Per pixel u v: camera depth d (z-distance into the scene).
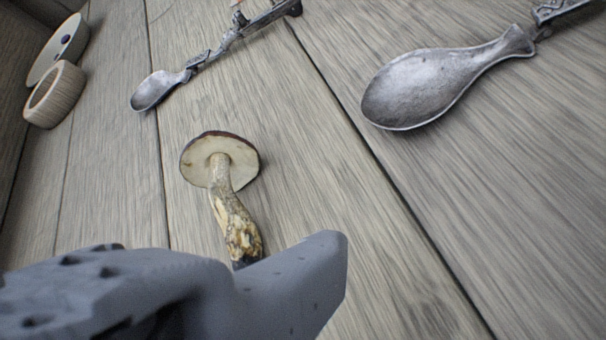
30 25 0.648
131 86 0.357
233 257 0.165
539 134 0.126
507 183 0.125
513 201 0.122
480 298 0.115
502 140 0.132
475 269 0.119
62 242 0.299
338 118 0.183
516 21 0.149
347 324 0.136
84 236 0.282
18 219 0.379
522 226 0.117
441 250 0.129
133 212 0.256
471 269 0.120
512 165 0.127
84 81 0.443
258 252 0.168
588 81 0.124
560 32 0.137
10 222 0.389
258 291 0.074
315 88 0.202
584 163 0.115
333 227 0.157
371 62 0.186
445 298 0.121
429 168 0.144
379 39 0.190
